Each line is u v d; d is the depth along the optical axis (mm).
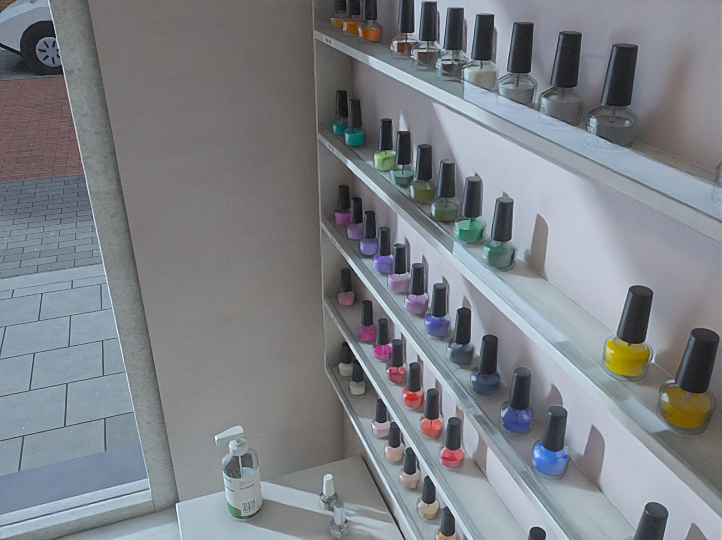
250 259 1140
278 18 981
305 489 1198
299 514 1148
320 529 1119
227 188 1069
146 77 953
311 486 1205
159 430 1344
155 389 1298
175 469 1282
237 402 1264
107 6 897
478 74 560
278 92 1029
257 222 1114
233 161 1053
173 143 1008
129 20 913
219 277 1134
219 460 1311
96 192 1093
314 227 1156
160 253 1078
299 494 1188
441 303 735
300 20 993
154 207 1041
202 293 1136
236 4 952
